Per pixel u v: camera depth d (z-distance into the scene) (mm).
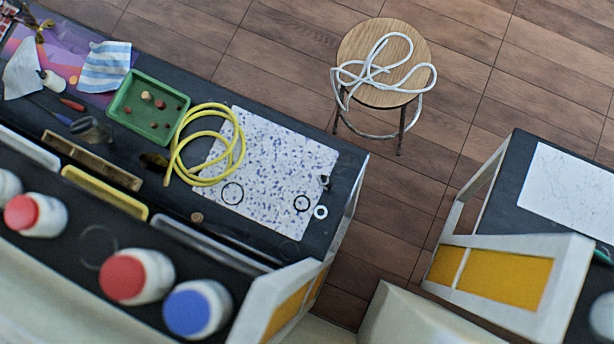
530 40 2588
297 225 1564
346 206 1585
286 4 2645
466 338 684
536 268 923
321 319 2143
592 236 1547
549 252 871
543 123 2475
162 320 866
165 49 2588
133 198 1250
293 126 1647
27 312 720
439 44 2585
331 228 1565
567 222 1560
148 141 1637
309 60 2565
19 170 936
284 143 1630
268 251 1547
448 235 2080
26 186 928
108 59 1672
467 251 1567
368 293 2279
